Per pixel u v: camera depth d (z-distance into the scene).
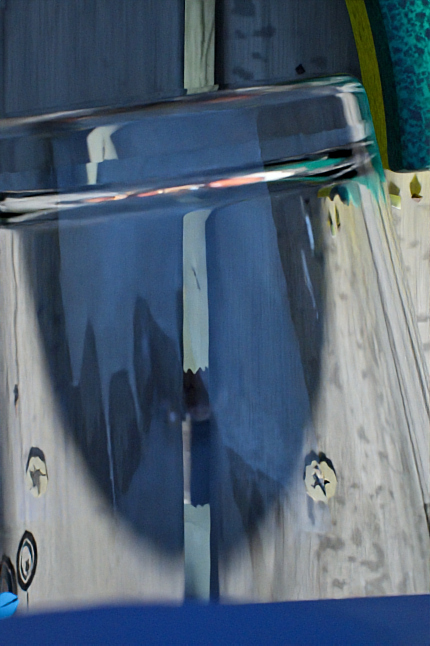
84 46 0.306
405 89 0.285
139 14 0.306
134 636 0.052
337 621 0.053
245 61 0.309
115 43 0.306
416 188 0.315
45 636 0.053
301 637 0.051
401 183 0.314
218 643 0.051
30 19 0.304
